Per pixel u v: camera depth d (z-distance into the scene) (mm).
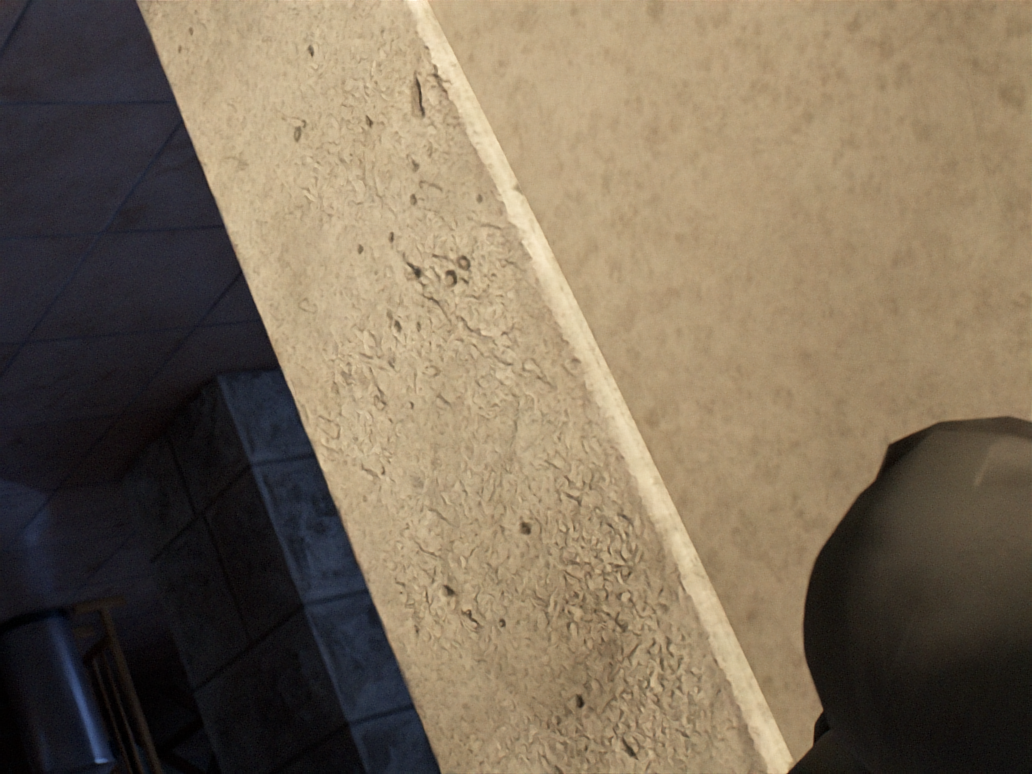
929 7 213
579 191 269
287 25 335
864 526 53
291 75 333
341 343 317
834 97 226
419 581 295
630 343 258
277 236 336
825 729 69
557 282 270
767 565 232
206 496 3037
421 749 2660
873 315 219
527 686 270
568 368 265
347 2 318
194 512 3078
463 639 284
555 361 268
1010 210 201
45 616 3863
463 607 285
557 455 267
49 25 1974
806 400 228
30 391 2802
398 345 303
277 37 338
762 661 231
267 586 2853
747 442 237
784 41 234
